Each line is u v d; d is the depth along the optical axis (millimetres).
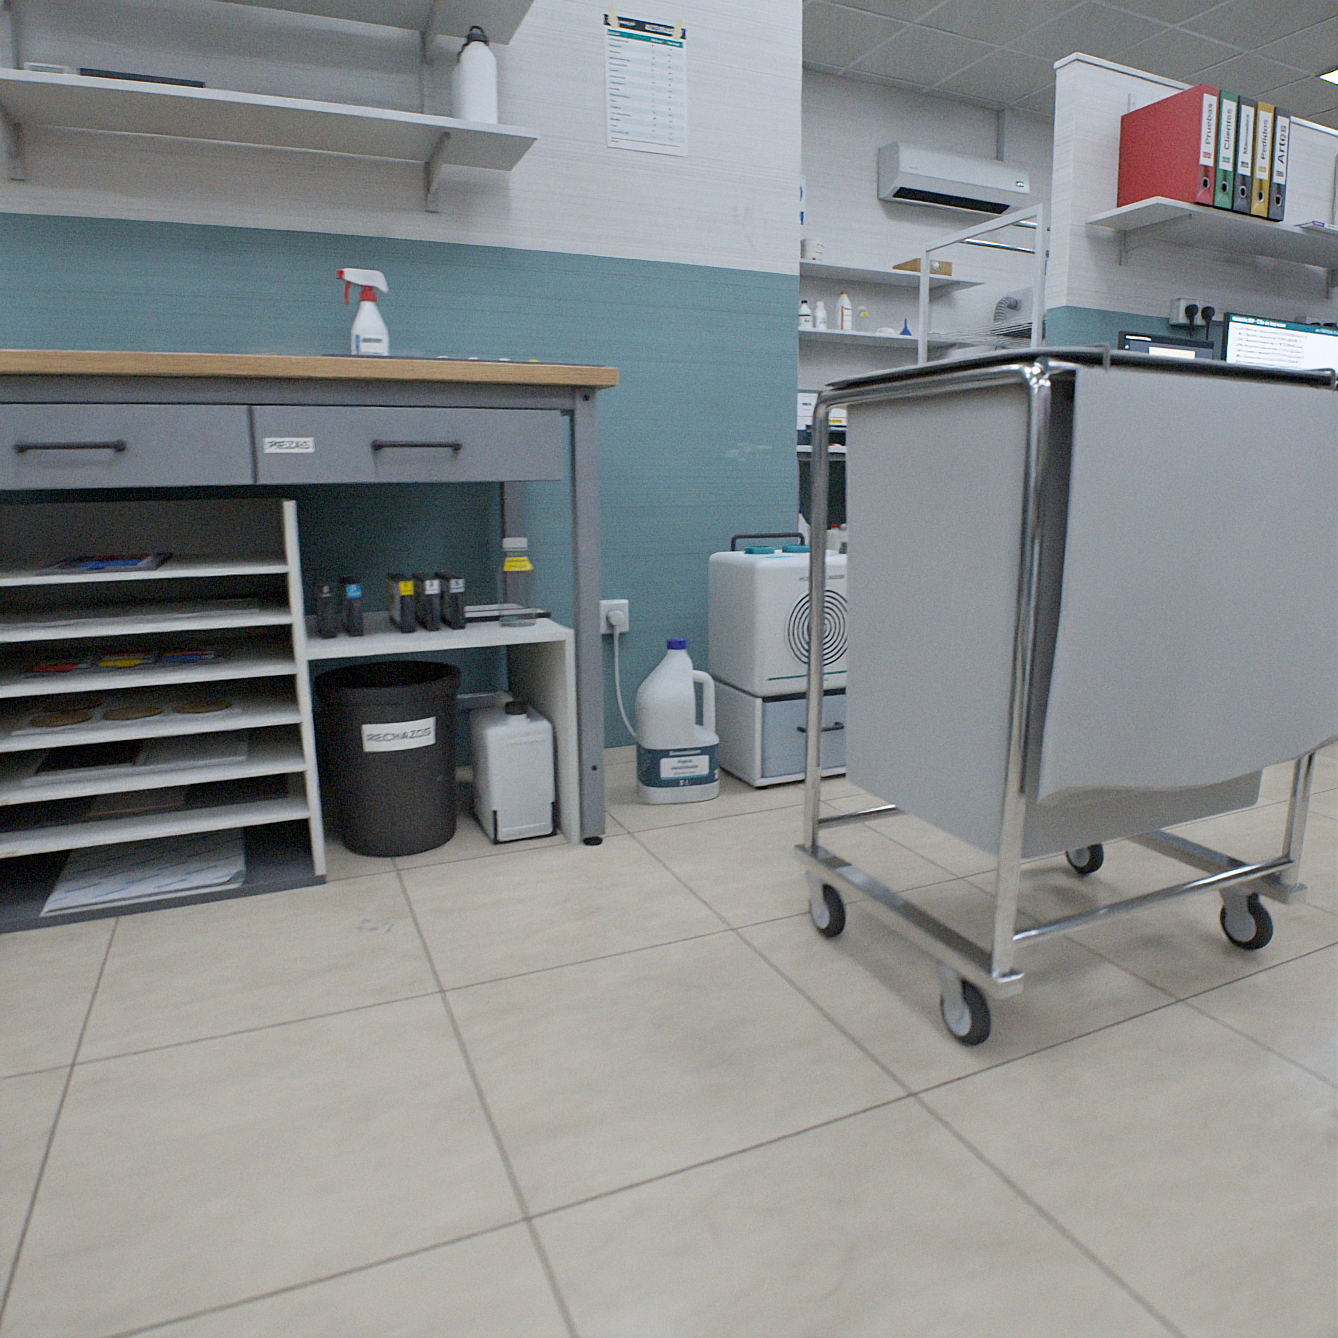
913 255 5646
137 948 1382
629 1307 772
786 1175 927
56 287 1779
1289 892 1274
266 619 1519
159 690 1772
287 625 1916
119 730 1480
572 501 1681
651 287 2275
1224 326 2848
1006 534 1040
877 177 5452
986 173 5516
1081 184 2757
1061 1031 1167
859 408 1267
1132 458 966
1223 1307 755
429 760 1725
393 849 1728
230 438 1404
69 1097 1033
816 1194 900
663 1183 917
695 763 2011
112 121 1706
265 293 1935
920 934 1184
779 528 2540
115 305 1827
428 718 1705
